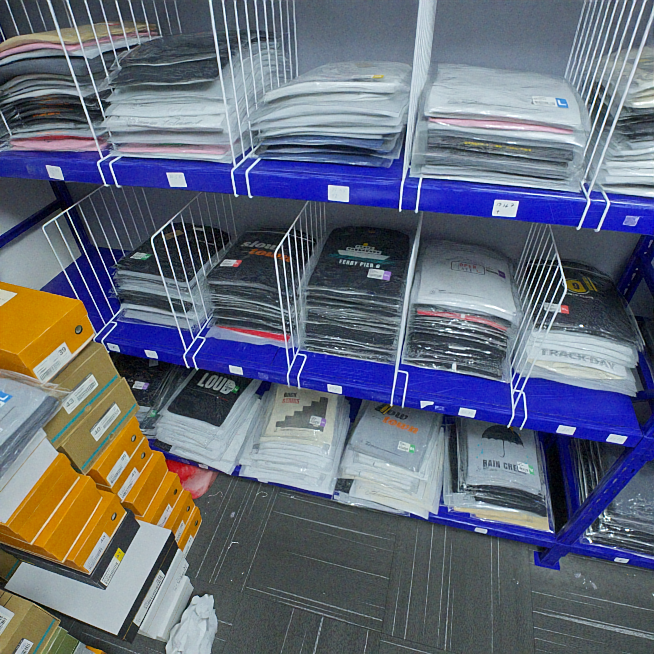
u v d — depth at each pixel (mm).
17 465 919
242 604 1500
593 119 841
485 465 1500
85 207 1744
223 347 1305
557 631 1401
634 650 1346
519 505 1482
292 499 1791
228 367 1265
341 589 1528
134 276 1356
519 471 1480
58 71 861
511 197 740
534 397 1126
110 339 1347
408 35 1084
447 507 1556
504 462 1503
